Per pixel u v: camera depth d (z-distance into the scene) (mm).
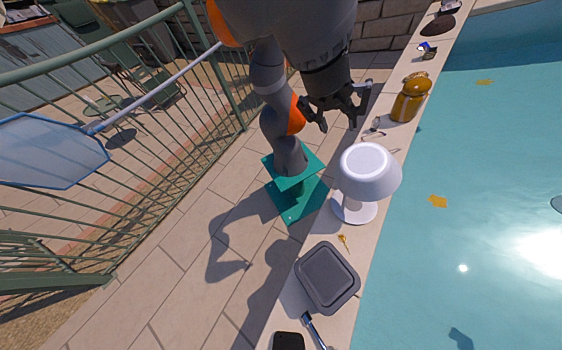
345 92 304
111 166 2312
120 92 3709
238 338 1044
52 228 1892
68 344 1268
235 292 1170
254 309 1097
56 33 3778
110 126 2857
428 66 1203
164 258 1424
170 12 1183
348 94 306
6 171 891
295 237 1275
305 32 209
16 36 3545
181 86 3295
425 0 1953
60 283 1215
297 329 607
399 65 1285
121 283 1398
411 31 2134
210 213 1562
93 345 1224
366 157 505
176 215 1636
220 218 1510
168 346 1110
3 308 1527
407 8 2034
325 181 1478
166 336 1138
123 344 1180
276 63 584
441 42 1305
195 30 1336
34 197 2241
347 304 612
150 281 1349
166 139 2405
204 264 1320
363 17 2237
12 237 1684
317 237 750
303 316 596
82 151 1031
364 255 678
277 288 1127
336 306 454
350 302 614
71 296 1442
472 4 1449
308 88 295
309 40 215
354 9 214
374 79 2098
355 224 746
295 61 247
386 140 951
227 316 1112
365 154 509
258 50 585
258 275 1193
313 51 226
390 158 481
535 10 1351
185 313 1176
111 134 2796
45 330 1356
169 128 2551
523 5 1350
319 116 361
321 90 284
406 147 900
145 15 3606
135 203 1846
